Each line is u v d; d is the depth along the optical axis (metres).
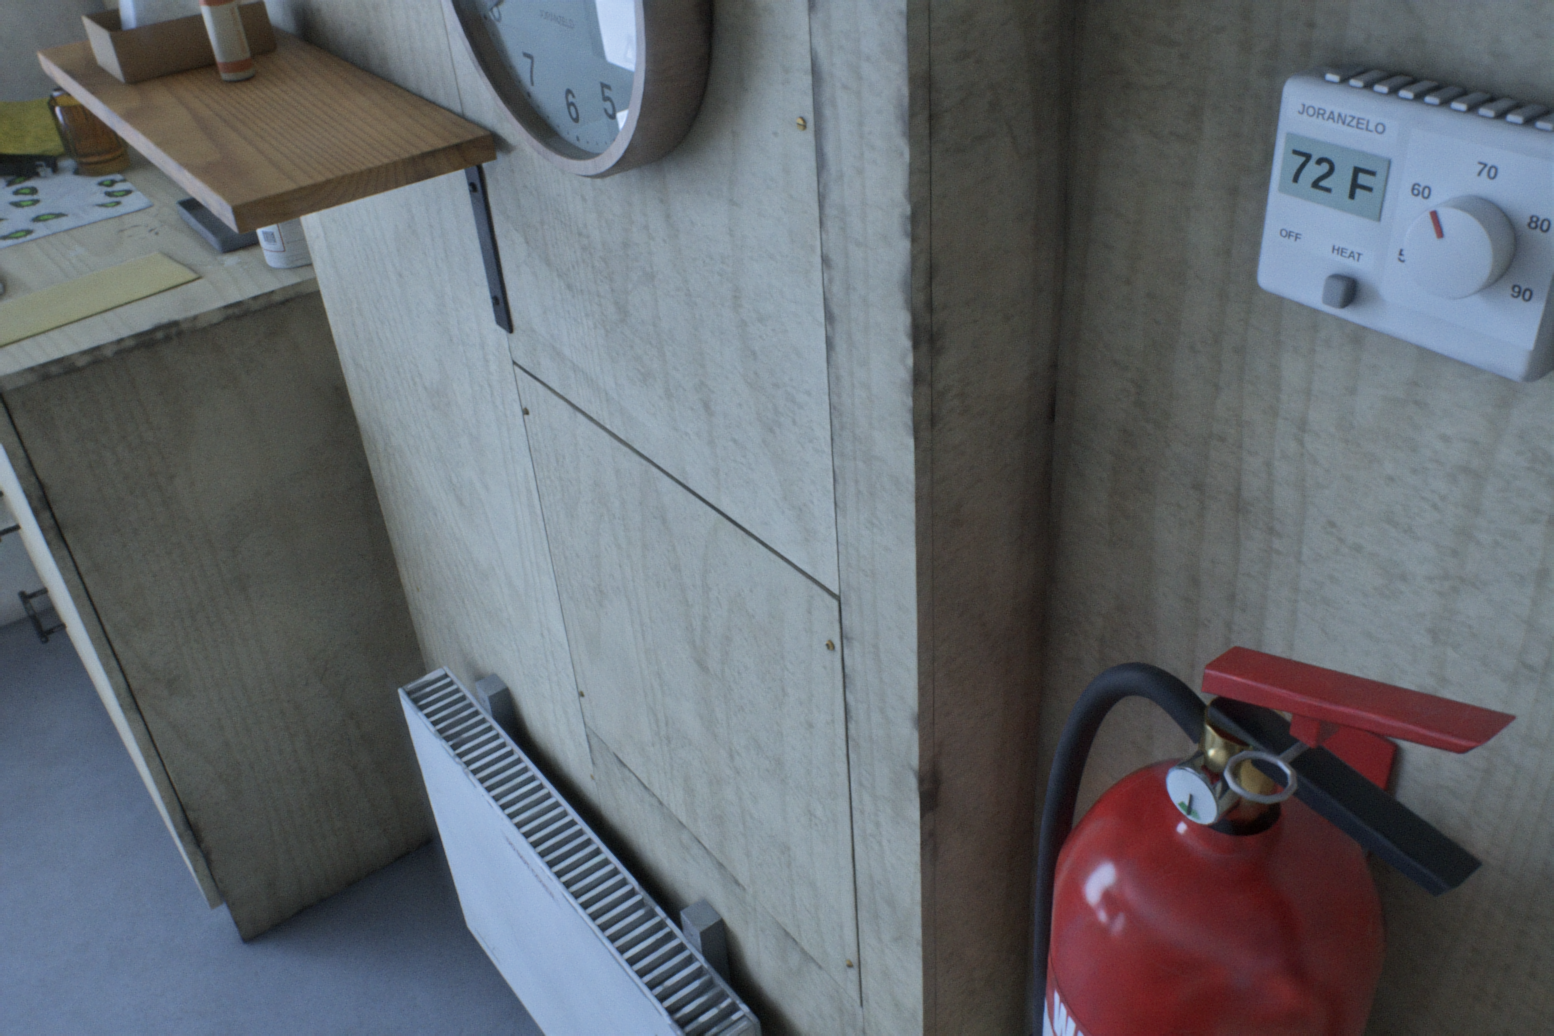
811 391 0.736
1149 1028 0.588
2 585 2.535
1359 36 0.515
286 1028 1.789
